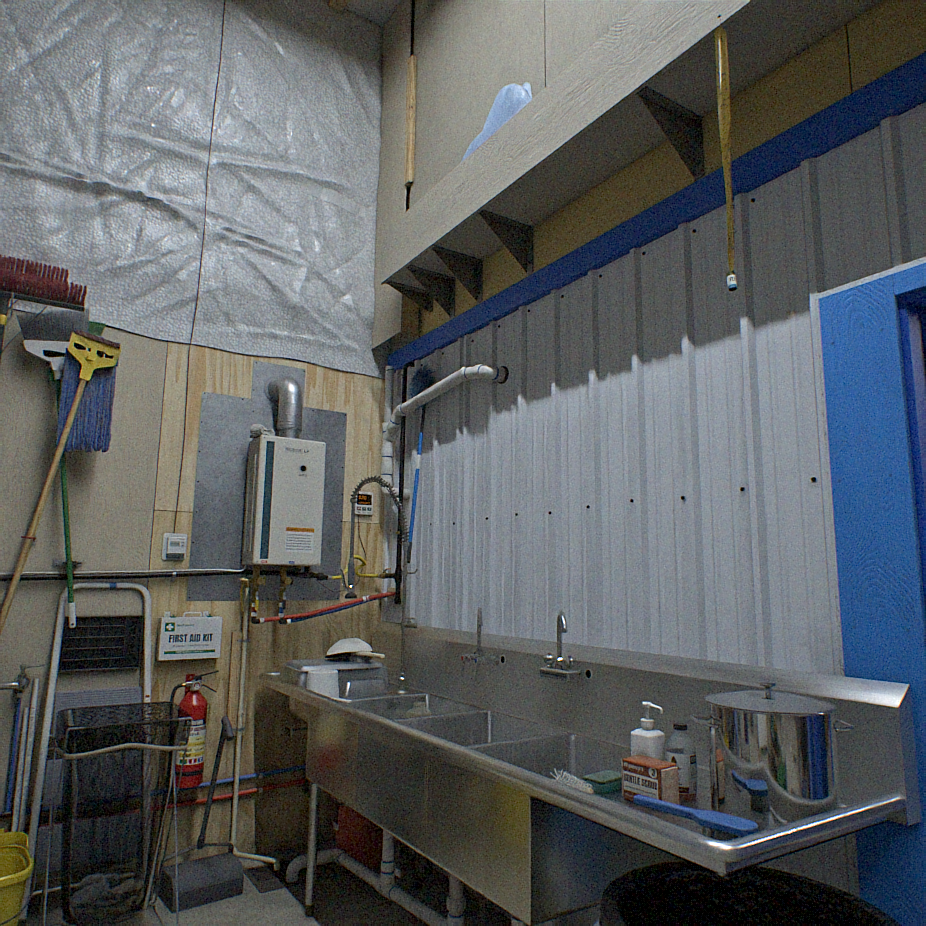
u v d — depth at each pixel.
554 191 2.885
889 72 1.872
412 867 3.401
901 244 1.824
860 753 1.708
